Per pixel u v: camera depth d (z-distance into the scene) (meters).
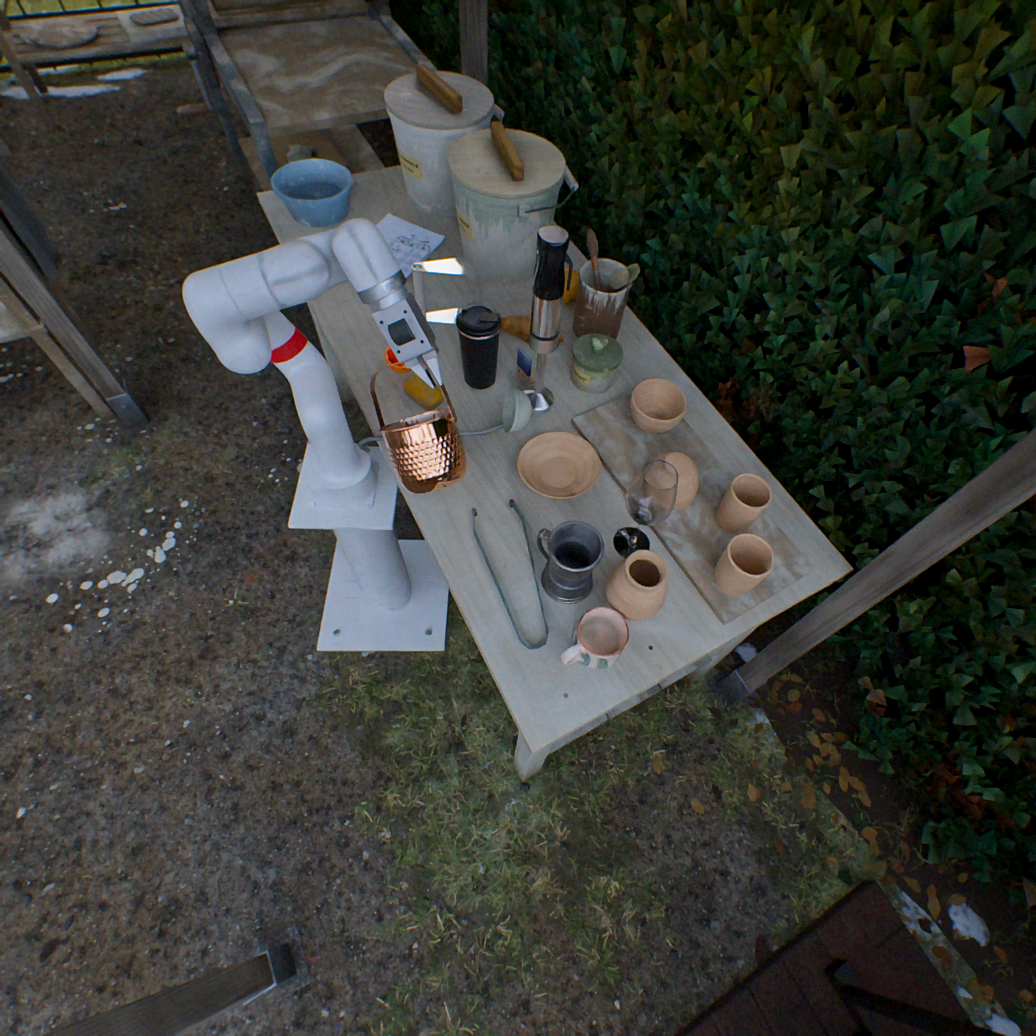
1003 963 1.449
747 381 1.441
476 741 1.612
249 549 1.849
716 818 1.564
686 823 1.551
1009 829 1.329
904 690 1.468
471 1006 1.318
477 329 1.126
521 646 0.983
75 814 1.442
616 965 1.380
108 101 3.123
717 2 1.128
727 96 1.226
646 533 1.120
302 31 1.970
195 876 1.398
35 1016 1.246
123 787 1.481
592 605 1.033
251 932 1.352
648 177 1.576
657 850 1.512
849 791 1.628
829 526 1.365
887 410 1.211
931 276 0.983
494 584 1.037
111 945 1.318
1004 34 0.773
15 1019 1.241
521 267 1.430
